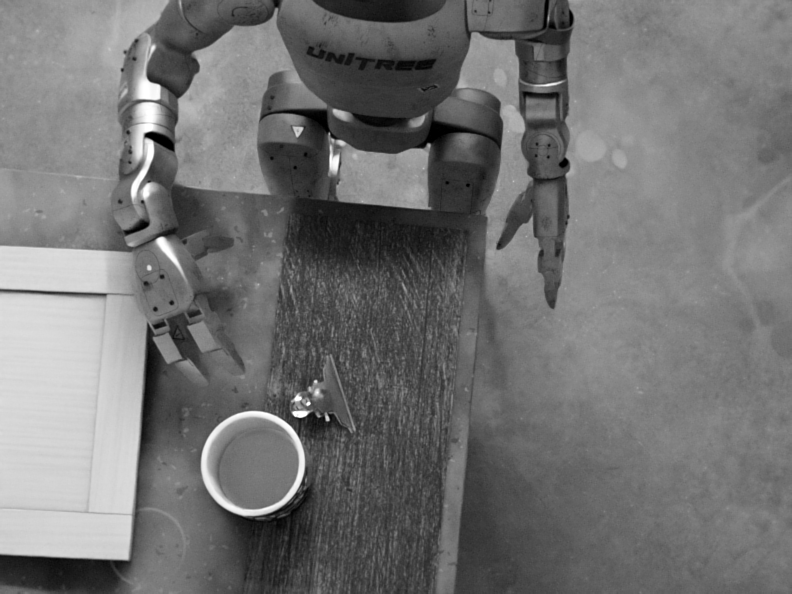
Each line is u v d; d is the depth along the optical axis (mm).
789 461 2540
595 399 2563
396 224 1748
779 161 2645
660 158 2647
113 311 1693
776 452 2543
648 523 2520
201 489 1691
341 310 1728
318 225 1748
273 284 1737
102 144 2657
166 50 1655
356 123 1863
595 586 2500
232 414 1707
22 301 1702
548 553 2511
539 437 2550
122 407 1671
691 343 2581
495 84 2676
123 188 1588
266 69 2683
